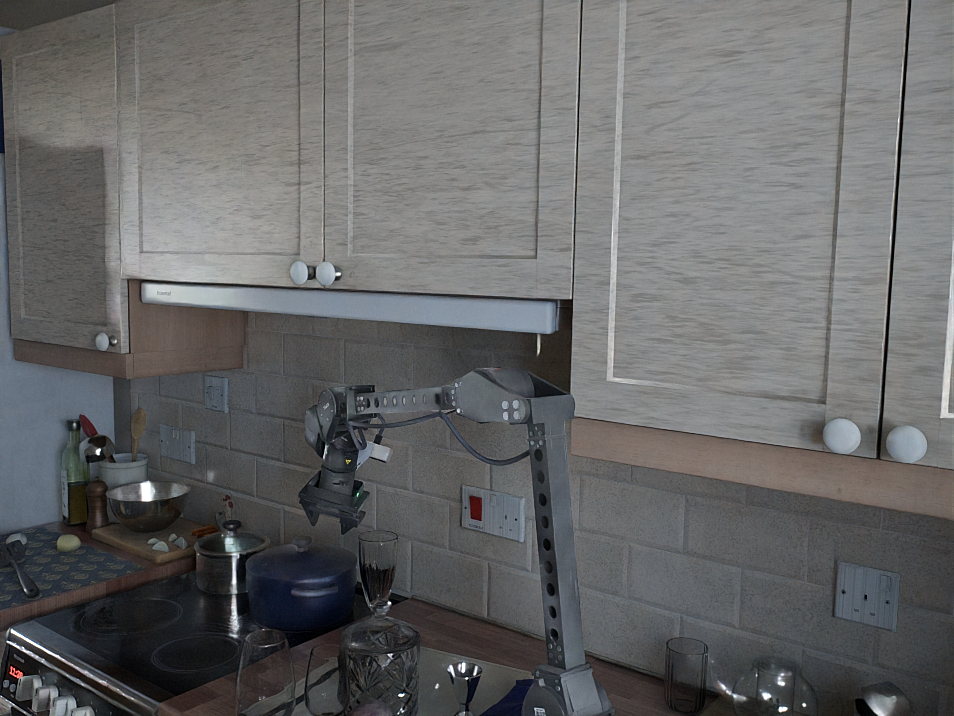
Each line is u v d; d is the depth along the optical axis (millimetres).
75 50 1941
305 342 2012
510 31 1246
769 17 1027
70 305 2033
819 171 1006
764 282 1053
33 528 2286
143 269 1833
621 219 1162
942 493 955
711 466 1114
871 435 987
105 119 1879
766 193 1044
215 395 2216
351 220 1462
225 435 2219
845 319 995
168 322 1988
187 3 1679
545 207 1226
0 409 2243
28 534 2233
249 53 1589
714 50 1070
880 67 954
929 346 945
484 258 1297
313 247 1516
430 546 1828
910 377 959
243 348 2150
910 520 1261
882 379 981
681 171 1107
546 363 1618
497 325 1331
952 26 910
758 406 1063
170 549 2081
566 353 1591
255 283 1617
